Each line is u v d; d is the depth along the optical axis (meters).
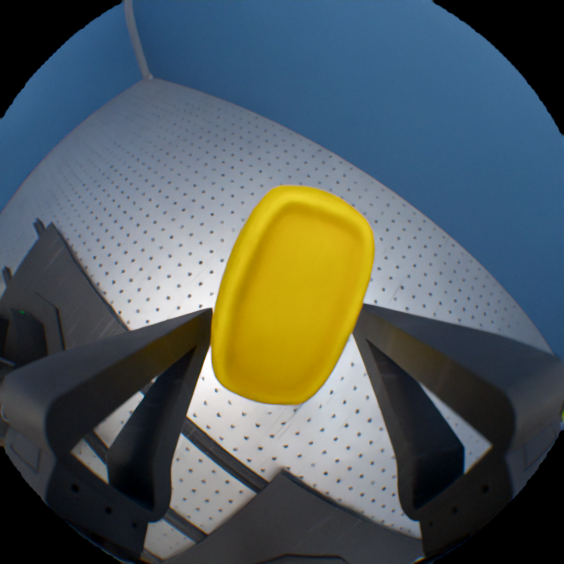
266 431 0.327
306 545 0.241
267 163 0.474
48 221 0.434
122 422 0.323
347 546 0.238
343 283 0.072
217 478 0.301
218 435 0.323
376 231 0.430
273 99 0.459
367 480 0.301
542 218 0.241
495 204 0.306
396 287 0.398
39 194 0.463
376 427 0.329
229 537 0.245
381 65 0.266
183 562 0.213
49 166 0.495
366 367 0.081
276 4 0.247
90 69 0.428
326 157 0.484
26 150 0.427
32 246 0.385
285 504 0.269
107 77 0.504
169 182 0.460
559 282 0.265
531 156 0.196
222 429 0.326
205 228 0.425
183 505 0.280
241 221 0.430
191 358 0.079
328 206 0.067
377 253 0.417
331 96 0.373
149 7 0.312
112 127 0.529
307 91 0.393
